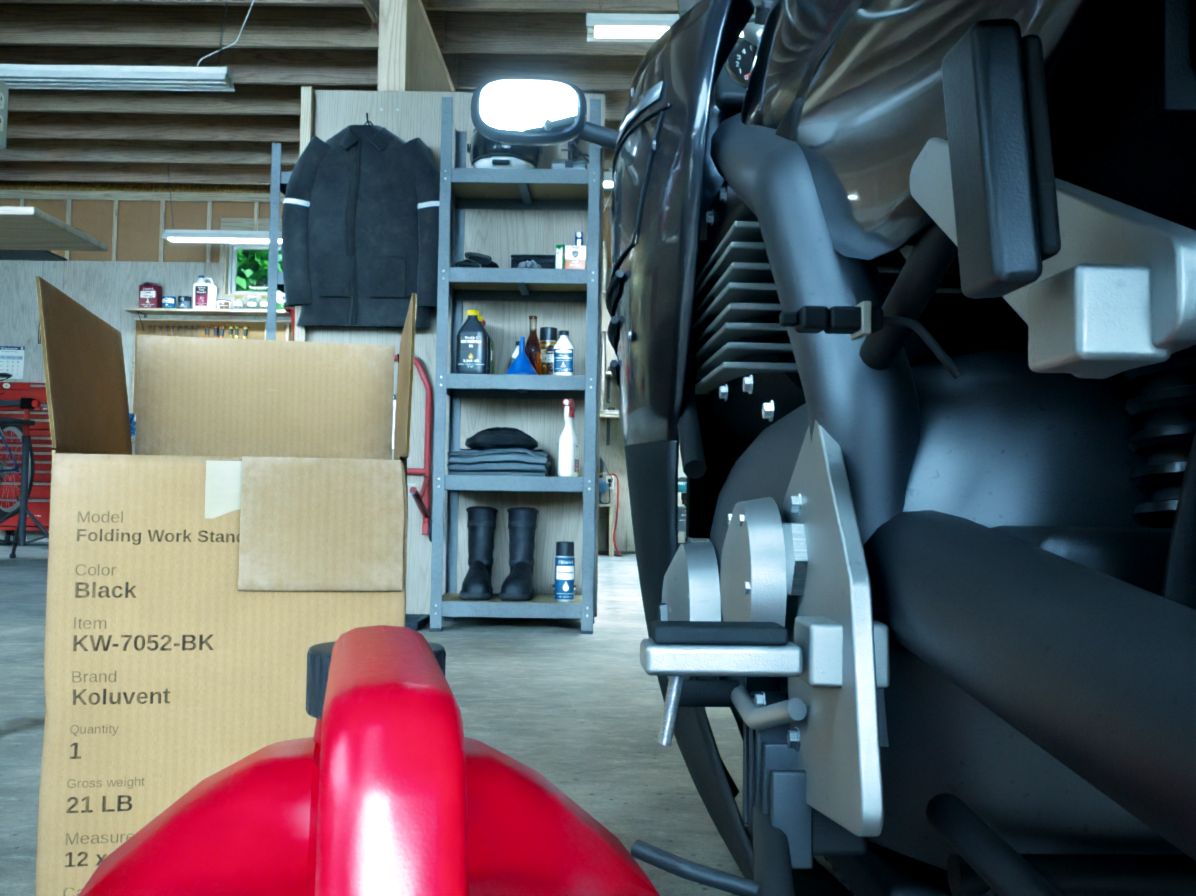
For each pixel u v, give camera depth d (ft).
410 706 1.059
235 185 34.153
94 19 22.887
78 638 3.317
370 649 1.335
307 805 1.639
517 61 24.941
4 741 6.942
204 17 22.871
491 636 12.649
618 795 5.893
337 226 14.046
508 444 13.443
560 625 13.872
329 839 0.978
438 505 13.098
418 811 0.991
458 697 8.729
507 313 14.458
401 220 14.064
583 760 6.675
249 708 3.401
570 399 13.409
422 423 14.399
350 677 1.151
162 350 4.481
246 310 32.974
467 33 22.939
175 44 22.849
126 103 26.879
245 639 3.405
